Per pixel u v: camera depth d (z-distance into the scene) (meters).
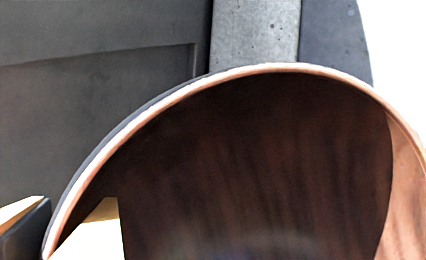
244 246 0.163
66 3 0.196
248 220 0.162
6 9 0.165
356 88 0.104
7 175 0.191
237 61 0.322
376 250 0.142
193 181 0.150
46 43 0.190
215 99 0.114
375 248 0.142
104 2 0.220
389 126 0.115
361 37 0.278
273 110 0.128
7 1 0.165
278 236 0.162
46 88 0.206
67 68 0.217
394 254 0.137
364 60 0.280
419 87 0.265
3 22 0.165
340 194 0.147
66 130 0.224
